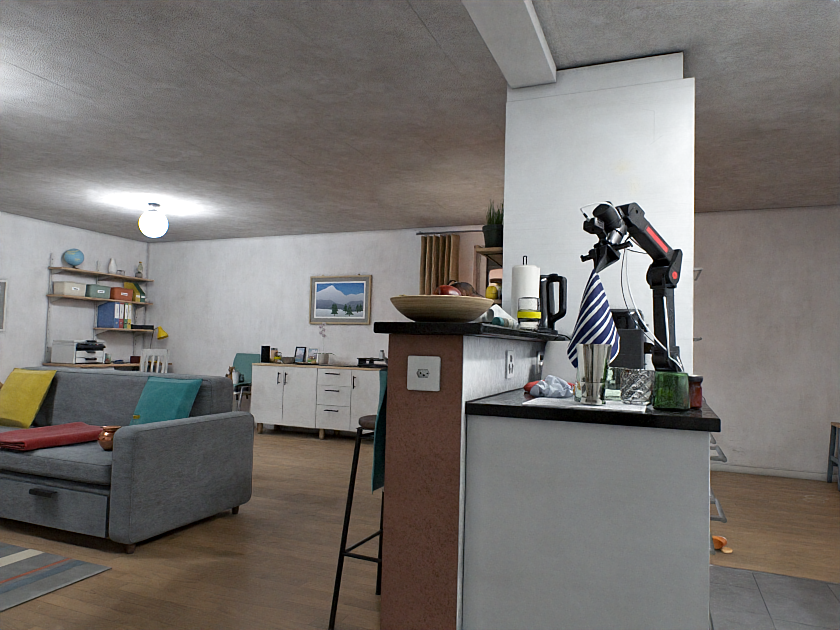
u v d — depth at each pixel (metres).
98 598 2.353
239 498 3.488
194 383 3.467
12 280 6.324
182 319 7.697
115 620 2.174
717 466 5.265
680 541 1.305
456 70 2.776
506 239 2.772
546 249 2.698
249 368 7.169
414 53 2.626
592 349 1.447
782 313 5.148
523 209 2.748
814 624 2.295
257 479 4.464
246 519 3.452
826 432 4.982
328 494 4.076
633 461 1.350
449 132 3.580
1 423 3.875
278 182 4.802
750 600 2.503
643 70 2.583
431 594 1.481
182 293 7.720
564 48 2.547
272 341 7.147
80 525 2.905
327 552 2.942
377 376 6.093
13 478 3.117
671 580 1.308
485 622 1.460
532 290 2.307
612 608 1.351
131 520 2.791
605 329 1.650
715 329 5.339
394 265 6.583
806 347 5.067
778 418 5.118
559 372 2.133
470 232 6.267
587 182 2.644
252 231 6.963
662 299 1.853
